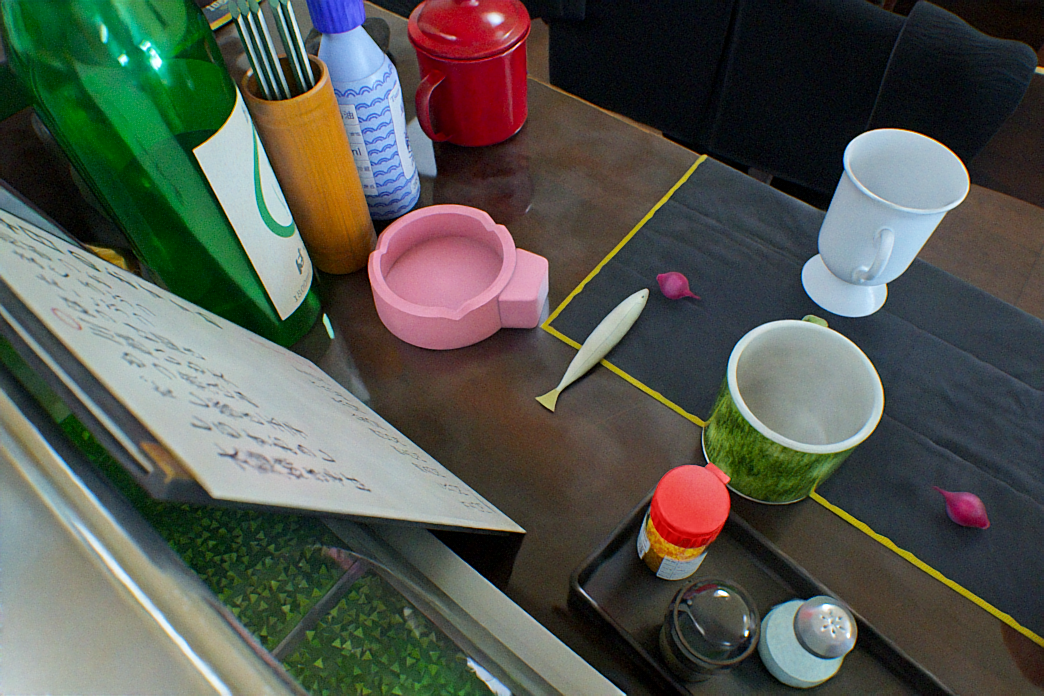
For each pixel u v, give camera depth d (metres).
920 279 0.558
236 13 0.404
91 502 0.174
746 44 0.872
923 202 0.493
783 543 0.443
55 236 0.331
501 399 0.508
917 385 0.504
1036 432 0.480
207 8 0.806
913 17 0.742
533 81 0.721
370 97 0.509
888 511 0.452
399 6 1.108
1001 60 0.696
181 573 0.167
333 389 0.471
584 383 0.514
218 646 0.154
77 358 0.196
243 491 0.184
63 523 0.170
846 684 0.390
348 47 0.488
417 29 0.592
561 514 0.458
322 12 0.462
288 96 0.453
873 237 0.466
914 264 0.566
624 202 0.618
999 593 0.420
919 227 0.452
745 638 0.335
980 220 1.877
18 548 0.166
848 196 0.467
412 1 1.110
